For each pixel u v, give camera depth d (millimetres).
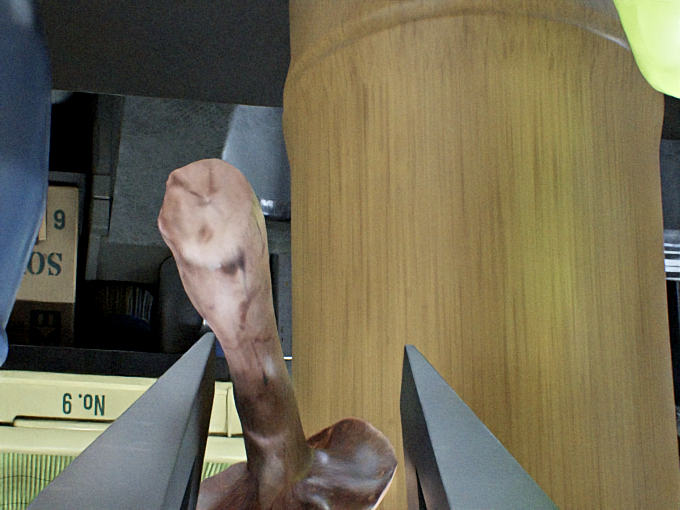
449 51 413
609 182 415
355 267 411
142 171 969
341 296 412
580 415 392
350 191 417
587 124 415
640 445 400
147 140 938
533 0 417
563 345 395
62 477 254
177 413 272
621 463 394
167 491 254
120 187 986
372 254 408
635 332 409
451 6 416
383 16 421
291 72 447
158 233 1040
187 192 280
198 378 282
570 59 417
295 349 431
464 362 392
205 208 278
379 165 413
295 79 445
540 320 395
